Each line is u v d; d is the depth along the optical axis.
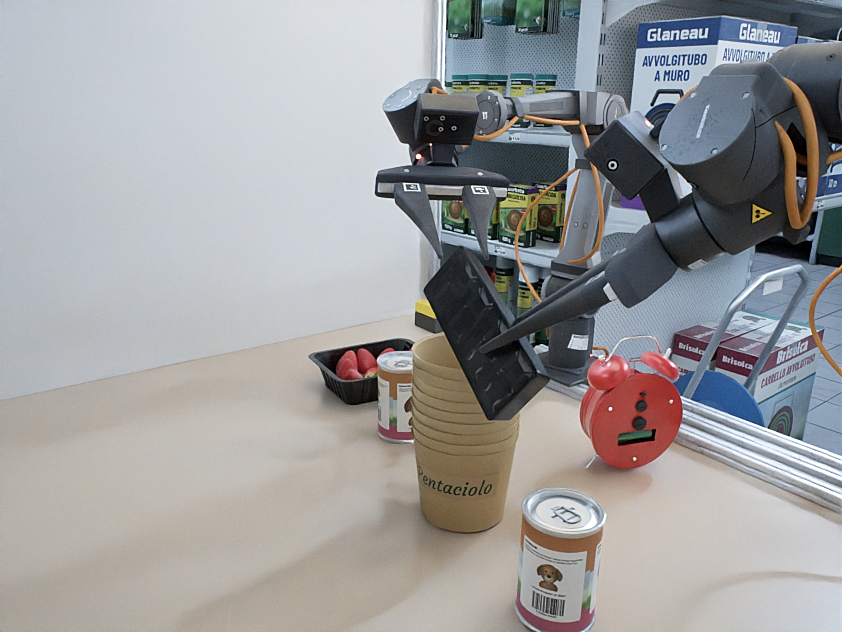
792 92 0.420
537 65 2.621
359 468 0.904
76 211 1.087
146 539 0.755
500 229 2.312
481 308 0.604
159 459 0.920
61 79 1.030
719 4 2.096
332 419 1.039
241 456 0.930
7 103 0.997
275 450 0.947
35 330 1.094
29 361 1.100
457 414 0.715
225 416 1.045
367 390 1.081
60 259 1.090
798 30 2.356
